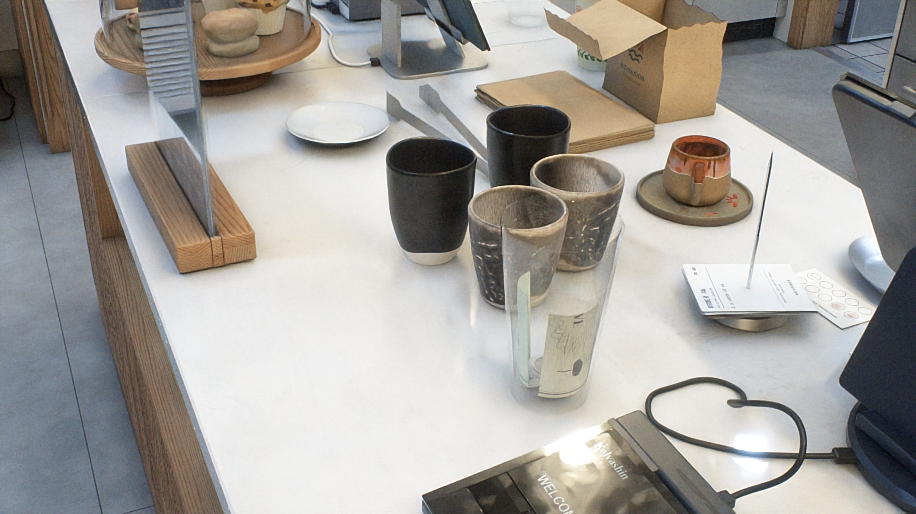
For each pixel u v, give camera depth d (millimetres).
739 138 1286
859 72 4134
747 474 772
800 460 685
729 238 1073
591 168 1023
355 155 1222
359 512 731
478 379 863
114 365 2415
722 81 4023
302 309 945
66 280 2720
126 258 1905
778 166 1220
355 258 1023
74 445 2179
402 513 731
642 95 1335
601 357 893
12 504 2032
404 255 1030
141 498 2052
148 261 1011
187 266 985
